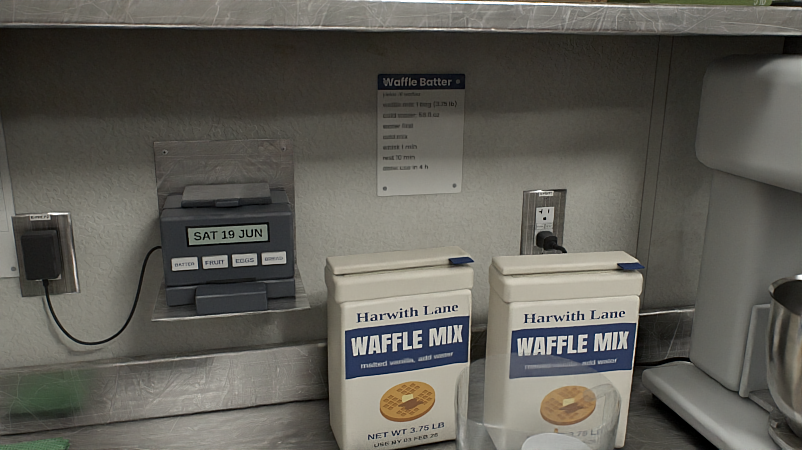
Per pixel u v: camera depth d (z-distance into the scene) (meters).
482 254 1.151
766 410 1.018
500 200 1.133
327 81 1.015
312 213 1.063
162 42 0.948
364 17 0.712
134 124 0.967
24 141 0.939
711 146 0.998
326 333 1.121
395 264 0.928
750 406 1.029
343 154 1.050
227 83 0.982
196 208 0.910
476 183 1.115
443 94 1.061
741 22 0.817
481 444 1.003
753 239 0.995
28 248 0.942
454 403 0.990
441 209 1.112
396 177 1.078
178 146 0.986
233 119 0.997
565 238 1.181
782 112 0.866
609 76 1.121
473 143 1.096
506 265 0.917
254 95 0.996
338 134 1.040
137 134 0.971
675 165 1.195
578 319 0.925
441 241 1.127
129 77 0.949
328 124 1.032
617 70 1.122
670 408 1.107
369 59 1.021
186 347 1.071
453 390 0.983
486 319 1.186
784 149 0.866
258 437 1.015
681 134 1.182
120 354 1.049
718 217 1.060
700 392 1.068
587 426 0.973
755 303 1.017
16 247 0.968
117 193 0.986
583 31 0.774
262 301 0.882
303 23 0.699
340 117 1.034
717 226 1.064
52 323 1.012
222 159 1.006
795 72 0.849
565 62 1.097
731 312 1.043
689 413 1.027
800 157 0.842
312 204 1.059
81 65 0.931
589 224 1.185
